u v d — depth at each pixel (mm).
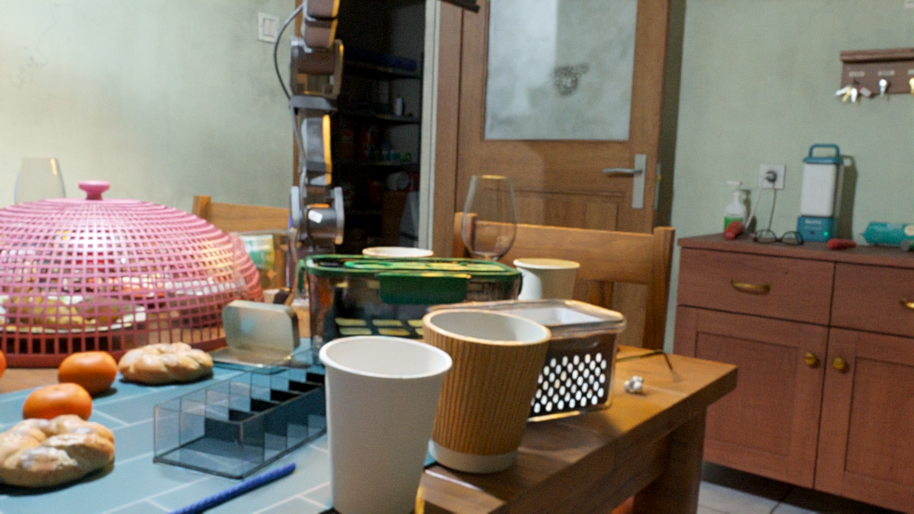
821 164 2415
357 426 502
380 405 495
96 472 575
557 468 627
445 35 3324
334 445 518
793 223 2617
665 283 1297
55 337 861
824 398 2157
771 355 2243
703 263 2335
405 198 5552
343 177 6020
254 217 1730
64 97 1949
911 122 2389
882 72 2412
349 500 518
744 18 2665
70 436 566
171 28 2164
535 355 594
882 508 2375
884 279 2047
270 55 2446
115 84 2051
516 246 1456
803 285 2169
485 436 598
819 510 2343
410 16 6035
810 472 2194
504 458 615
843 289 2108
